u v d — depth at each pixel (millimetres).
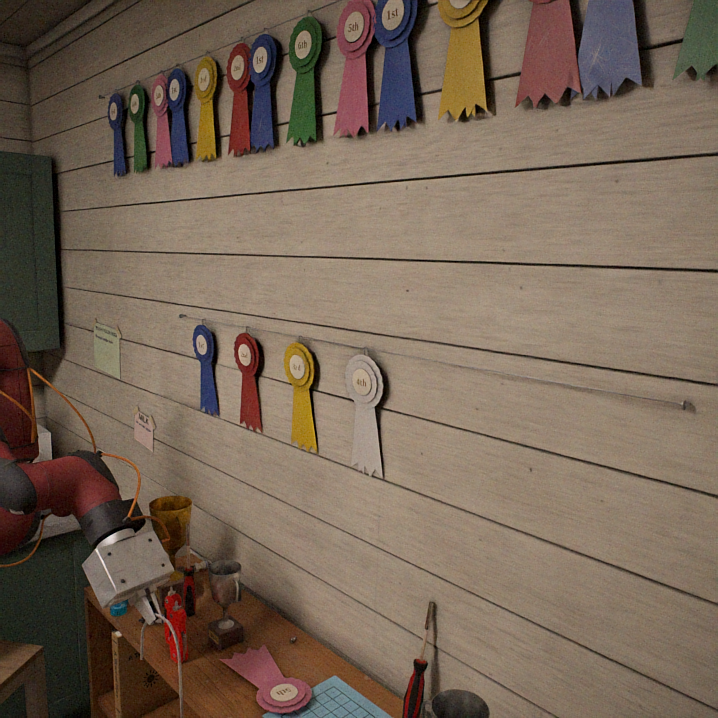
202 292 1674
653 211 826
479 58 975
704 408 804
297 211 1357
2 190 2222
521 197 965
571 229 911
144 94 1771
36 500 1083
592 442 919
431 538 1165
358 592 1329
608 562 918
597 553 930
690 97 782
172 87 1640
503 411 1026
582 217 898
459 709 959
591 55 849
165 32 1696
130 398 2068
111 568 1090
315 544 1421
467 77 994
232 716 1170
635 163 838
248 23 1427
